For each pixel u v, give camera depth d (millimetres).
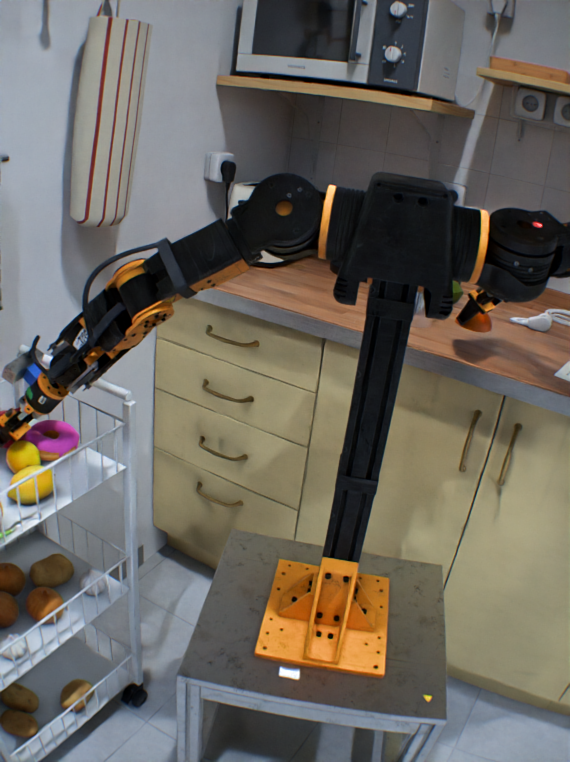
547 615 1245
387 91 1643
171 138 1388
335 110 1736
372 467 936
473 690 1475
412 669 995
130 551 1162
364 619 1049
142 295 820
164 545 1907
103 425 1487
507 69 1307
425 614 1122
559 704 1371
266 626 1052
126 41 1039
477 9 1445
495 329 1348
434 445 1268
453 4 1324
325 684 955
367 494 945
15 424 959
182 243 810
